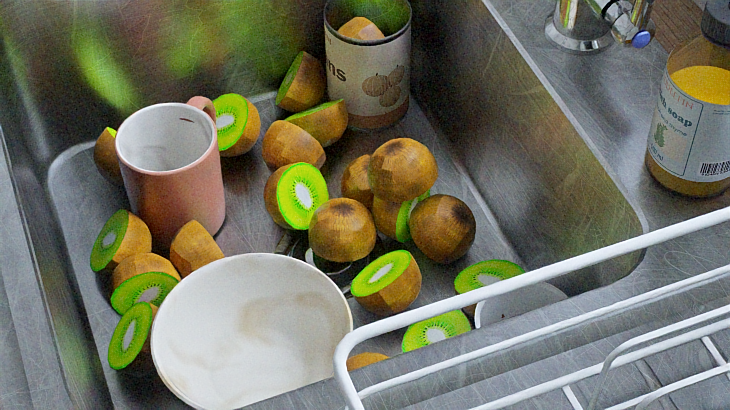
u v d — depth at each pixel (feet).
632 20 2.569
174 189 2.958
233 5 3.299
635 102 2.703
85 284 3.078
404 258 2.948
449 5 3.174
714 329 2.201
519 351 2.254
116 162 3.175
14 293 2.351
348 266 3.099
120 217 3.051
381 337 2.959
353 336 1.794
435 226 3.012
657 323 2.315
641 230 2.477
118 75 3.311
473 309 2.889
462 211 3.043
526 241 3.062
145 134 3.116
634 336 2.295
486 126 3.131
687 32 2.878
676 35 2.871
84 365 2.672
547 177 2.857
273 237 3.180
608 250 1.902
